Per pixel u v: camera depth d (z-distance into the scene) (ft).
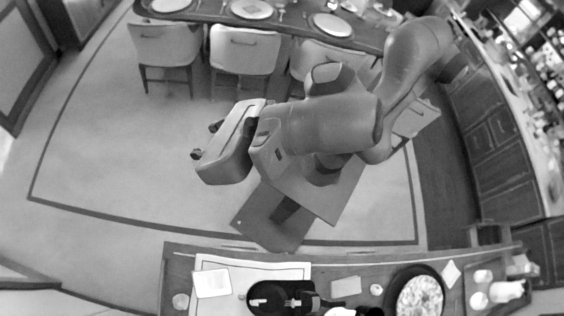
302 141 1.170
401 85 1.499
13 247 3.918
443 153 7.995
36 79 5.439
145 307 4.416
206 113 6.685
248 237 5.549
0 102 4.078
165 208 5.445
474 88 7.459
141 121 6.198
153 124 6.236
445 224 6.778
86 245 4.609
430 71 1.830
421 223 6.613
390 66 1.517
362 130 1.047
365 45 5.540
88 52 6.836
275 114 1.197
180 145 6.155
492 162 6.576
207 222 5.531
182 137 6.256
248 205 5.850
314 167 2.996
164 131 6.220
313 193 3.164
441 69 1.691
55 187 4.906
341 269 2.840
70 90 6.099
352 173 3.399
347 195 3.246
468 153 7.779
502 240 4.128
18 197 4.458
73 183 5.091
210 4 5.145
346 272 2.835
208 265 2.576
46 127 5.443
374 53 5.491
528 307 2.886
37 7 4.461
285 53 8.301
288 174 3.204
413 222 6.572
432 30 1.312
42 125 5.430
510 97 5.880
